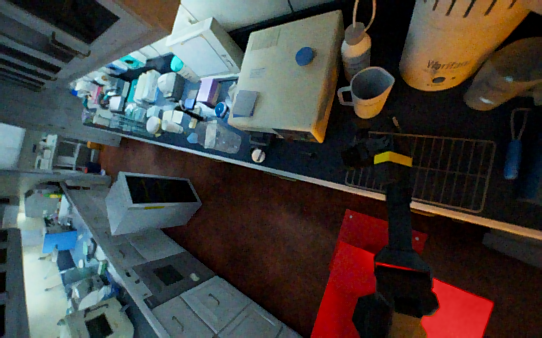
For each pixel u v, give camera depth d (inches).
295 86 22.77
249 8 26.12
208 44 31.02
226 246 76.90
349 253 24.70
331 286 25.35
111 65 54.05
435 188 19.25
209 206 85.24
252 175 74.09
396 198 14.01
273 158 30.82
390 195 14.30
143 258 71.16
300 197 62.22
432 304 10.88
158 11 18.27
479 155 17.64
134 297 50.42
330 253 54.87
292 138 26.51
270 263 65.09
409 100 21.48
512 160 15.79
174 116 49.28
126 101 71.28
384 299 12.00
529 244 27.85
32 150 157.94
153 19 18.07
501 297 35.41
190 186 91.27
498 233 34.88
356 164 18.61
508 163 16.01
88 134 136.60
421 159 20.22
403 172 13.96
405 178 13.92
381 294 12.27
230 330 48.71
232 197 78.33
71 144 179.99
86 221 84.32
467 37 12.93
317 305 54.84
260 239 68.51
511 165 15.80
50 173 124.49
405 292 11.91
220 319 51.82
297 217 61.90
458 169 17.62
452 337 18.23
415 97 21.18
